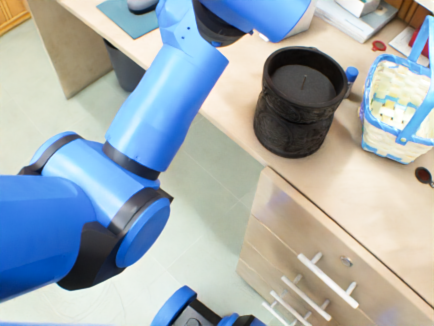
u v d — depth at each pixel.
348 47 0.811
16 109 1.553
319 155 0.664
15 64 1.680
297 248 0.748
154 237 0.350
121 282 1.265
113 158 0.328
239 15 0.335
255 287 1.199
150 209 0.302
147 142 0.324
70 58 1.440
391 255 0.591
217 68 0.329
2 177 0.219
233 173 1.499
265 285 1.099
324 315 0.795
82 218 0.270
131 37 0.761
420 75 0.646
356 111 0.722
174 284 1.281
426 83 0.648
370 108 0.666
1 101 1.568
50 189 0.254
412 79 0.659
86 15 0.791
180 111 0.329
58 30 1.289
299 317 0.949
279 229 0.749
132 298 1.245
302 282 0.858
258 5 0.316
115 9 0.802
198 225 1.387
